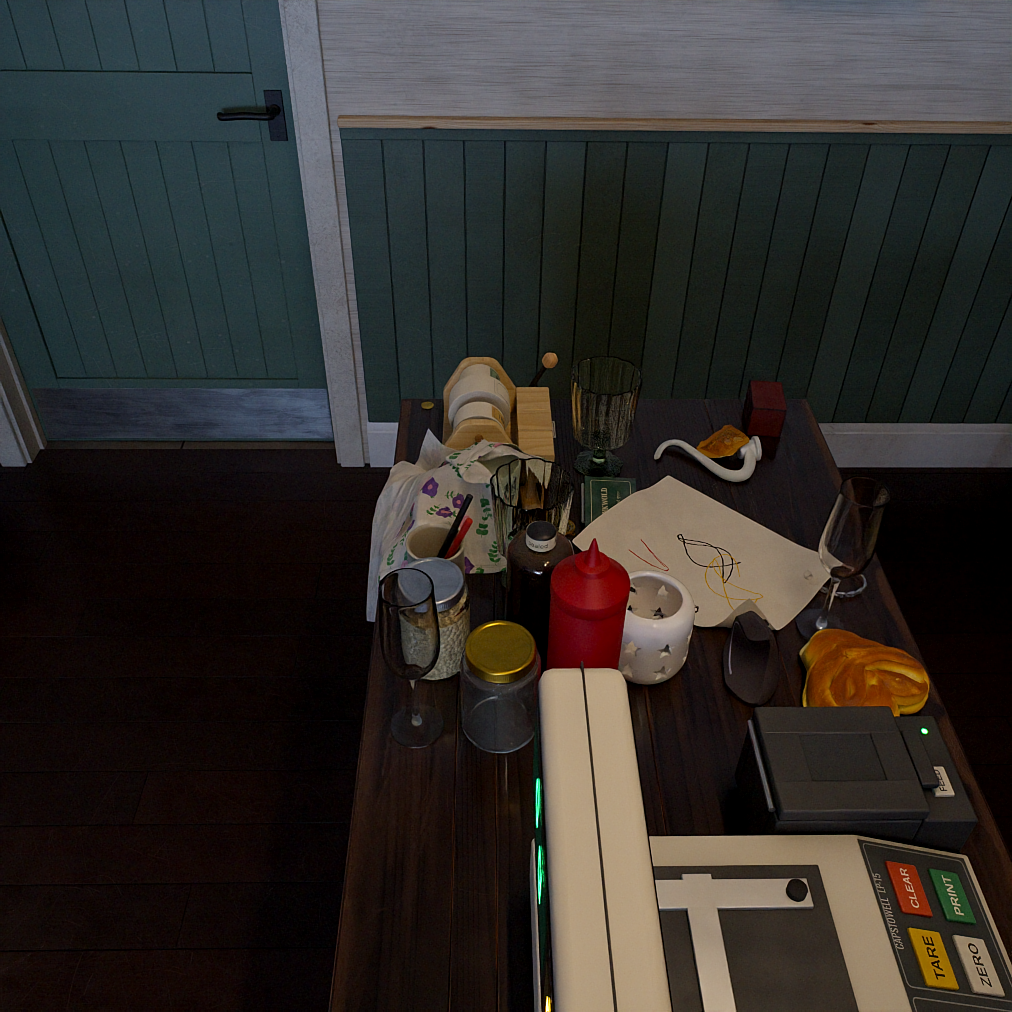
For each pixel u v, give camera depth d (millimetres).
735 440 1409
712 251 2450
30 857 1908
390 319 2557
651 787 998
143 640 2340
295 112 2217
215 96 2286
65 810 1988
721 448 1404
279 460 2886
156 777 2051
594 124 2220
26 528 2639
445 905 898
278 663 2293
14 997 1706
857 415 2791
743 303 2547
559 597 950
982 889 919
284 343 2734
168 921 1814
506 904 900
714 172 2317
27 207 2461
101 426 2895
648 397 2735
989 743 2151
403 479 1327
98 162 2391
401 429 1466
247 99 2292
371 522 2681
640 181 2328
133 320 2680
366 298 2516
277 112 2289
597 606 938
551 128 2224
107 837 1943
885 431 2826
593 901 411
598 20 2103
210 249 2545
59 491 2760
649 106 2224
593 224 2396
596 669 510
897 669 1071
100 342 2720
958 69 2184
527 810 975
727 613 1185
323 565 2548
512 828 960
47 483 2786
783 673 1116
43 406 2844
